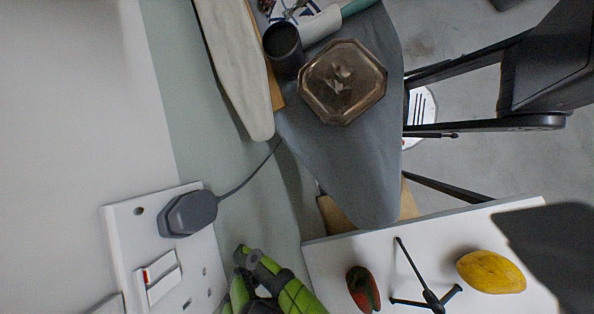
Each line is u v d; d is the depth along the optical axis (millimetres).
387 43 315
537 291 320
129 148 140
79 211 102
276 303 101
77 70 125
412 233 375
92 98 127
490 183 957
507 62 429
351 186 318
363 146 317
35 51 108
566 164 883
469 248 349
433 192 1023
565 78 259
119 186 125
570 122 887
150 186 145
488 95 979
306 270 426
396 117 305
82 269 96
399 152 302
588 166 862
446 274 356
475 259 316
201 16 292
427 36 1072
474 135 986
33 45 108
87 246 101
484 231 344
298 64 307
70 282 91
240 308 103
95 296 97
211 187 213
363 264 397
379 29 320
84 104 122
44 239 88
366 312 333
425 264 366
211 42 284
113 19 165
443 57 1045
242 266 134
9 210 81
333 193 326
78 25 135
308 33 305
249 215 271
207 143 234
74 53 126
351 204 317
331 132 333
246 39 267
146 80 177
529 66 351
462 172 992
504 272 283
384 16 319
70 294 90
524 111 384
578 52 241
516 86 392
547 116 364
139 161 144
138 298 107
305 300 97
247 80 263
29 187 89
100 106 131
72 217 99
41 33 113
